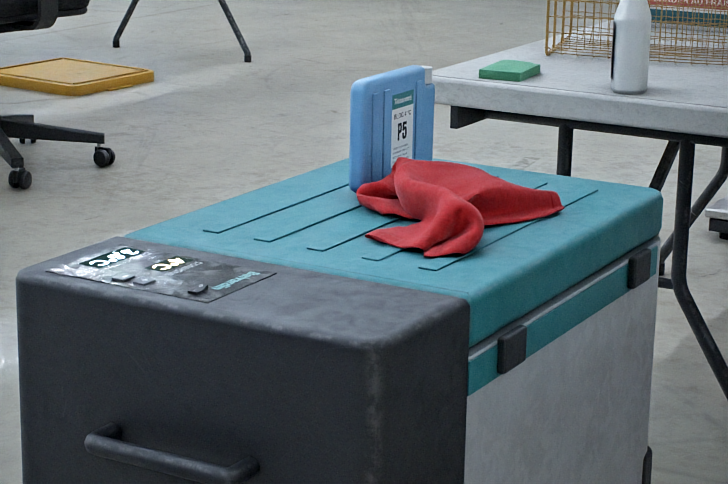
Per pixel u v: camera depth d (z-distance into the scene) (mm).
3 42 6843
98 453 1807
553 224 2140
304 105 5629
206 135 5120
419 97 2336
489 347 1889
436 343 1769
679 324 3389
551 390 2070
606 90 2623
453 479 1856
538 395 2036
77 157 4787
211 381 1773
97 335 1838
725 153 3591
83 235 3968
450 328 1794
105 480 1878
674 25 3312
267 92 5853
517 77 2685
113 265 1911
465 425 1863
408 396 1730
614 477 2318
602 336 2198
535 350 2002
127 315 1811
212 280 1860
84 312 1841
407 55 6716
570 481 2173
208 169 4670
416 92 2329
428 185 2087
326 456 1719
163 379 1805
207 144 4992
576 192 2302
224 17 7703
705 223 4186
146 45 6841
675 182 4619
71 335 1857
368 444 1697
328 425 1710
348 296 1815
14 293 3511
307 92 5868
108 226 4052
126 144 4971
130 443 1798
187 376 1788
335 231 2087
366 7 8146
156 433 1827
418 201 2100
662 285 2777
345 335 1688
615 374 2262
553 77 2732
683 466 2677
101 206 4241
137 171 4629
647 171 4747
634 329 2303
